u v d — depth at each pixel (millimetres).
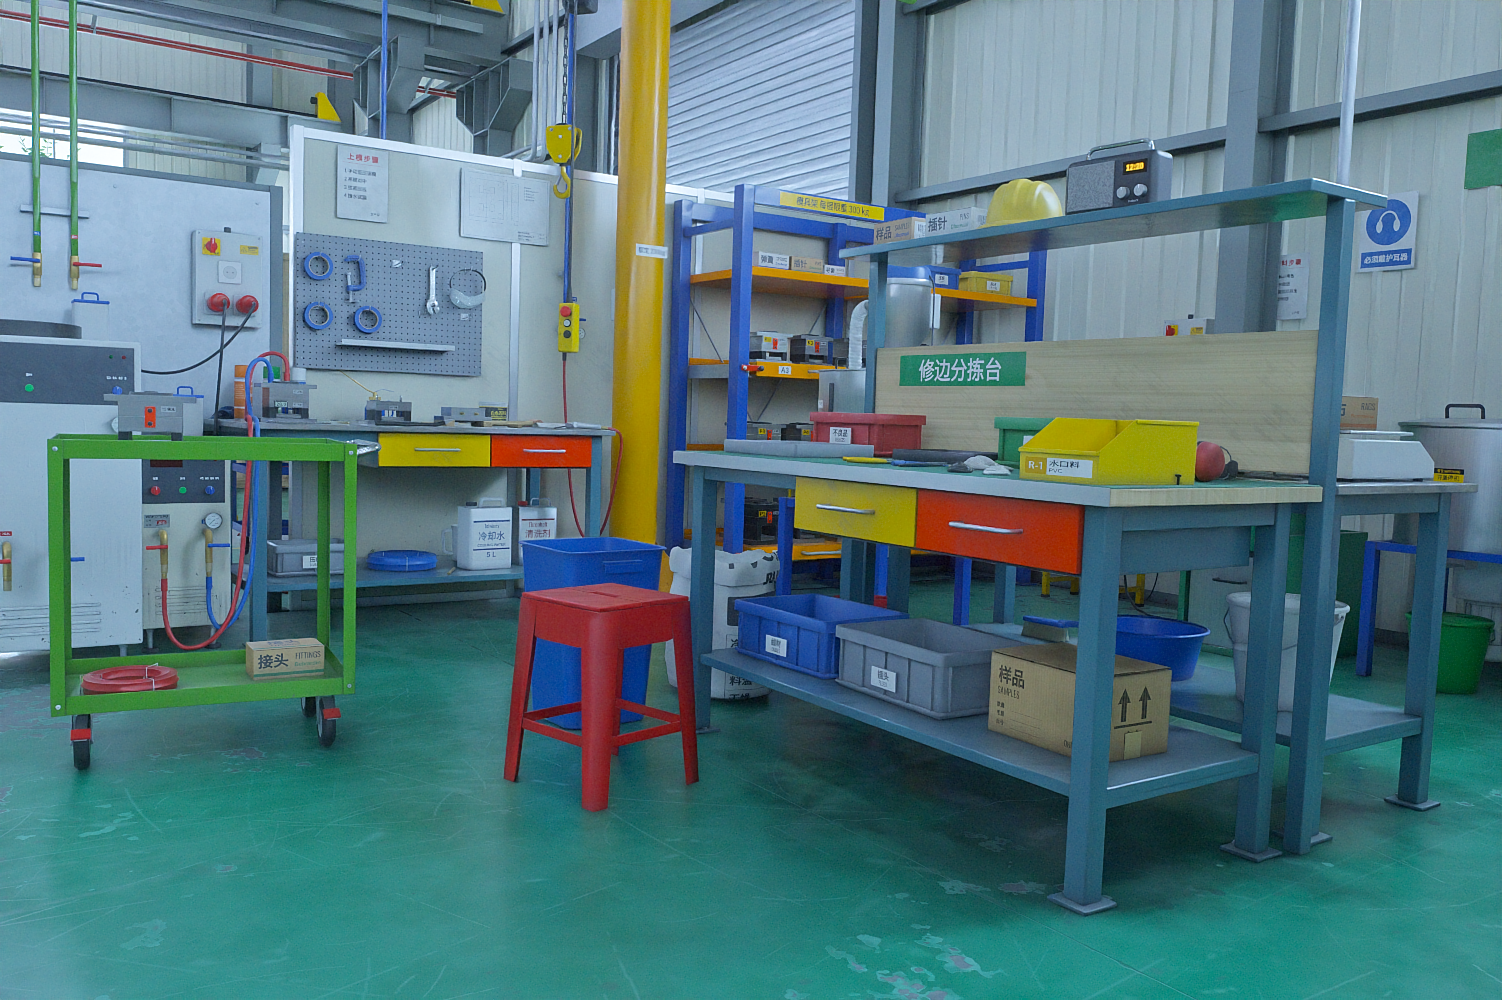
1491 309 4742
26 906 2050
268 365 4518
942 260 3534
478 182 5300
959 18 7194
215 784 2733
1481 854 2545
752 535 5676
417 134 15392
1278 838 2606
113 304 4544
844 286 5775
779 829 2562
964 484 2361
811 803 2742
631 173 5289
